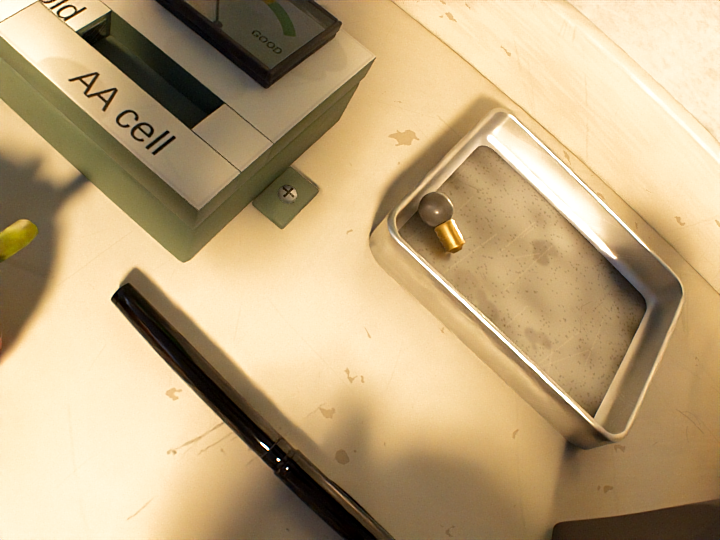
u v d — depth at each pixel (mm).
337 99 231
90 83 184
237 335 216
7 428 176
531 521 227
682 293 274
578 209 288
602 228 286
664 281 282
